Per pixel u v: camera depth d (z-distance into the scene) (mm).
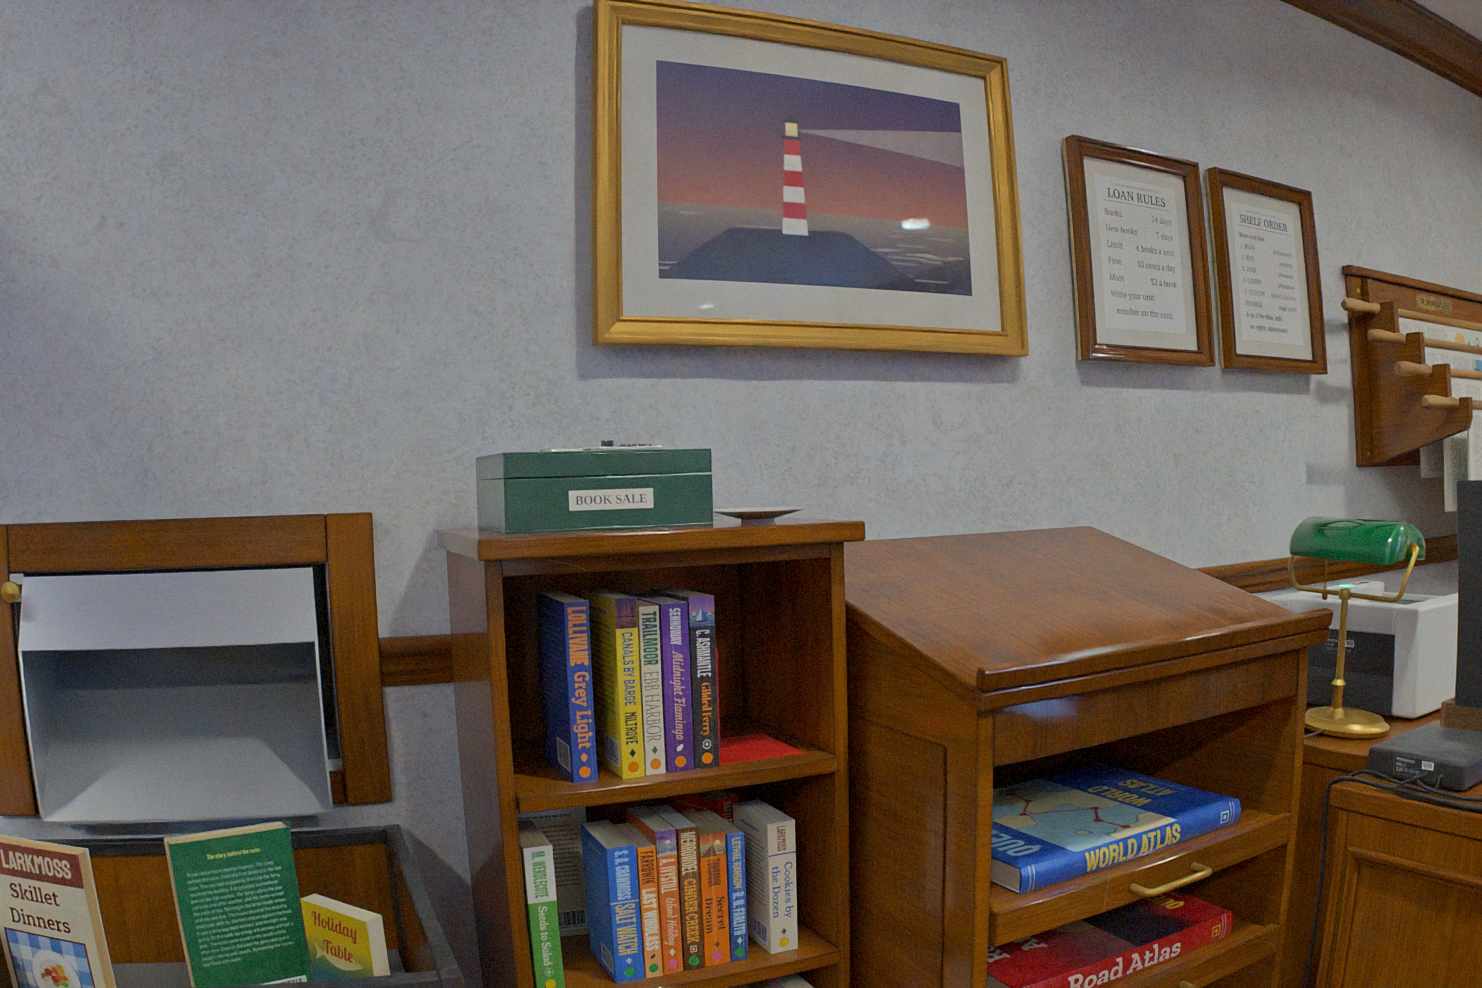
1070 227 1851
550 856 1195
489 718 1171
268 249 1332
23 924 965
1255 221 2053
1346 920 1300
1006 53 1822
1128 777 1540
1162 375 1957
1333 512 2183
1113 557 1643
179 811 1213
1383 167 2320
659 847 1251
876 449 1699
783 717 1451
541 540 1144
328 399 1368
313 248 1357
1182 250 1957
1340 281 2213
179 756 1279
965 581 1480
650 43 1527
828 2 1676
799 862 1417
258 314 1328
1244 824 1359
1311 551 1661
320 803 1293
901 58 1691
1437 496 2385
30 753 1185
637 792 1206
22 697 1181
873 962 1339
